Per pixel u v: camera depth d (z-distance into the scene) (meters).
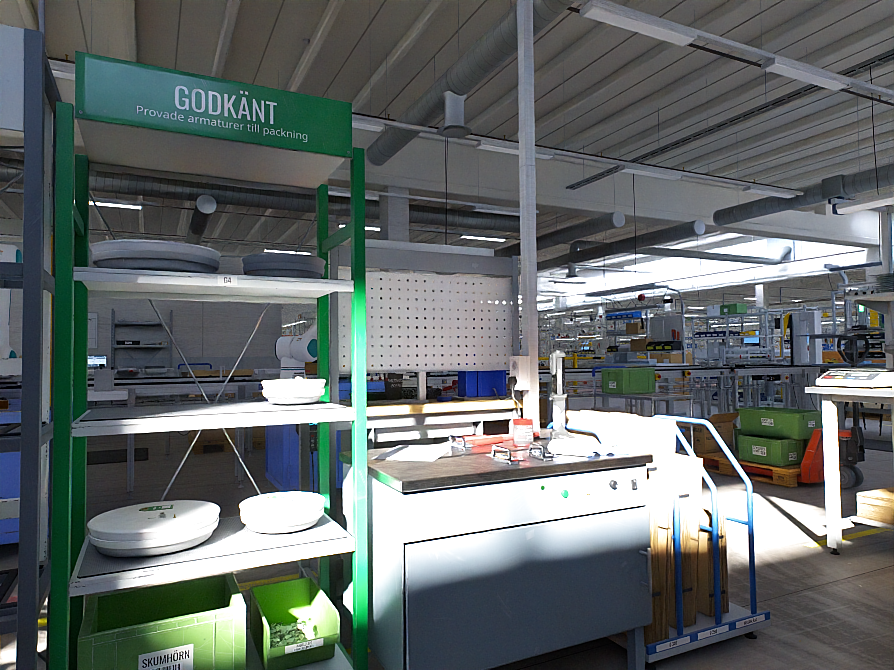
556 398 2.288
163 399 5.049
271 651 1.709
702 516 2.375
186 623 1.627
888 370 3.182
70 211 1.475
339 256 2.285
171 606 1.864
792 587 2.825
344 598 2.082
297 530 1.809
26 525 1.373
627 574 1.937
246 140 1.661
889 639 2.314
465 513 1.705
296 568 3.142
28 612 1.370
